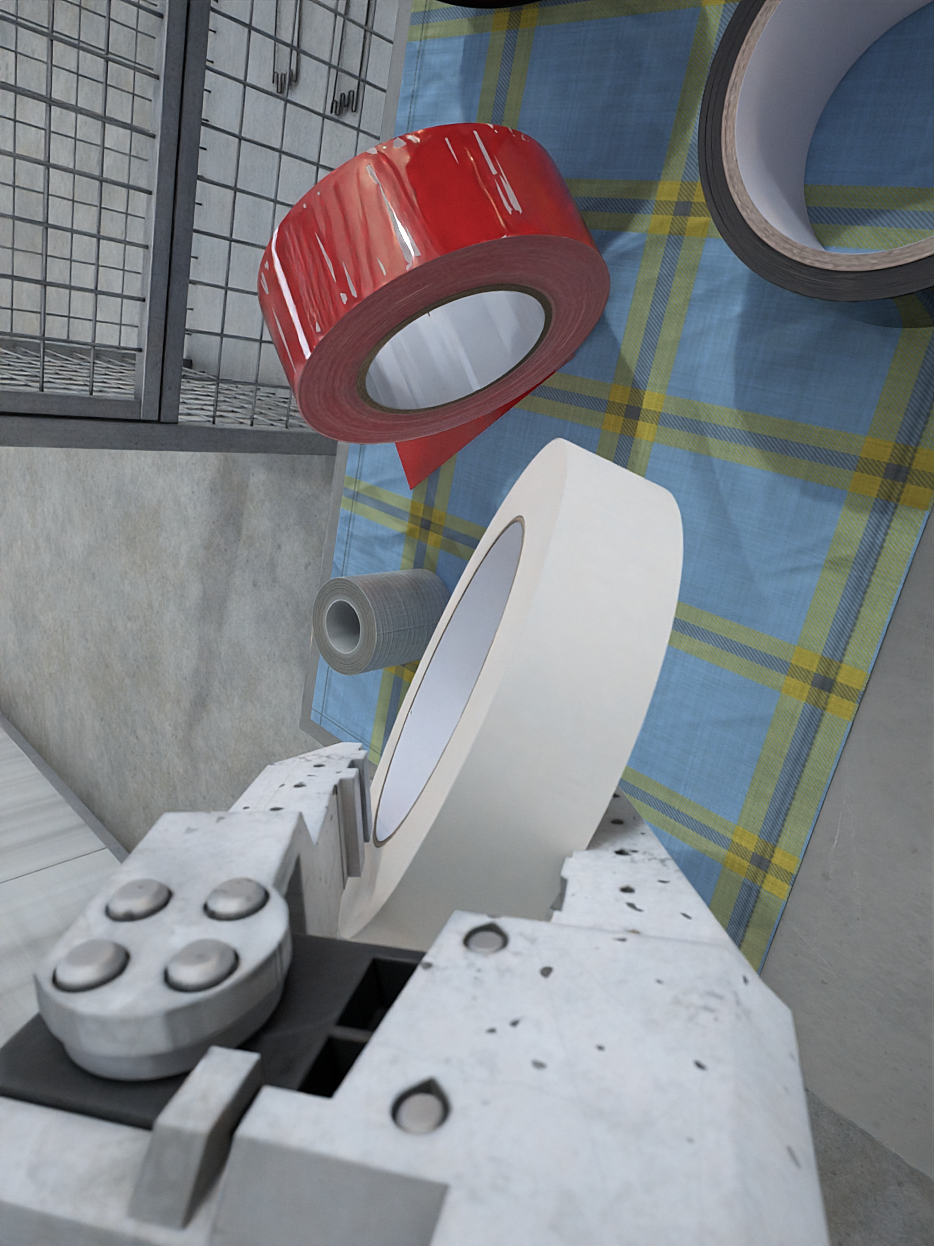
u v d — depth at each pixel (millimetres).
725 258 271
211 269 1617
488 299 307
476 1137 58
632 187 290
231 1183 57
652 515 127
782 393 263
